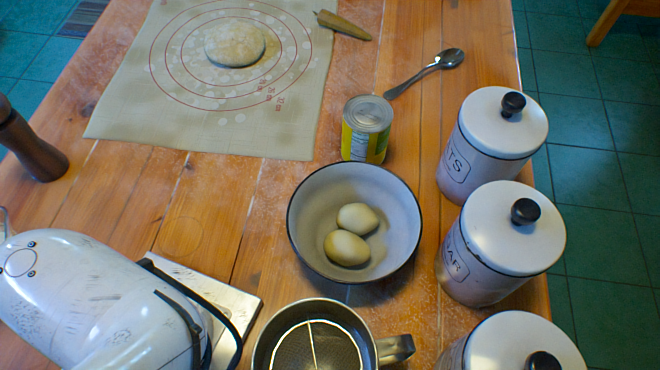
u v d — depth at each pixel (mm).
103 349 226
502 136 515
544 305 571
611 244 1602
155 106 734
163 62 791
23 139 576
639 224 1651
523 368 374
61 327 258
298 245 560
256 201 642
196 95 751
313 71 790
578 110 1957
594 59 2143
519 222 429
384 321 553
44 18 2187
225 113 731
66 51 2064
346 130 614
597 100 1994
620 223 1651
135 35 830
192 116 725
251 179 663
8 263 275
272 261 593
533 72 2081
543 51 2164
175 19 855
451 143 585
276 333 467
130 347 229
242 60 776
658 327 1443
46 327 260
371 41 840
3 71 1982
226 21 857
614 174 1773
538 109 543
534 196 473
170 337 252
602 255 1577
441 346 540
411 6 903
